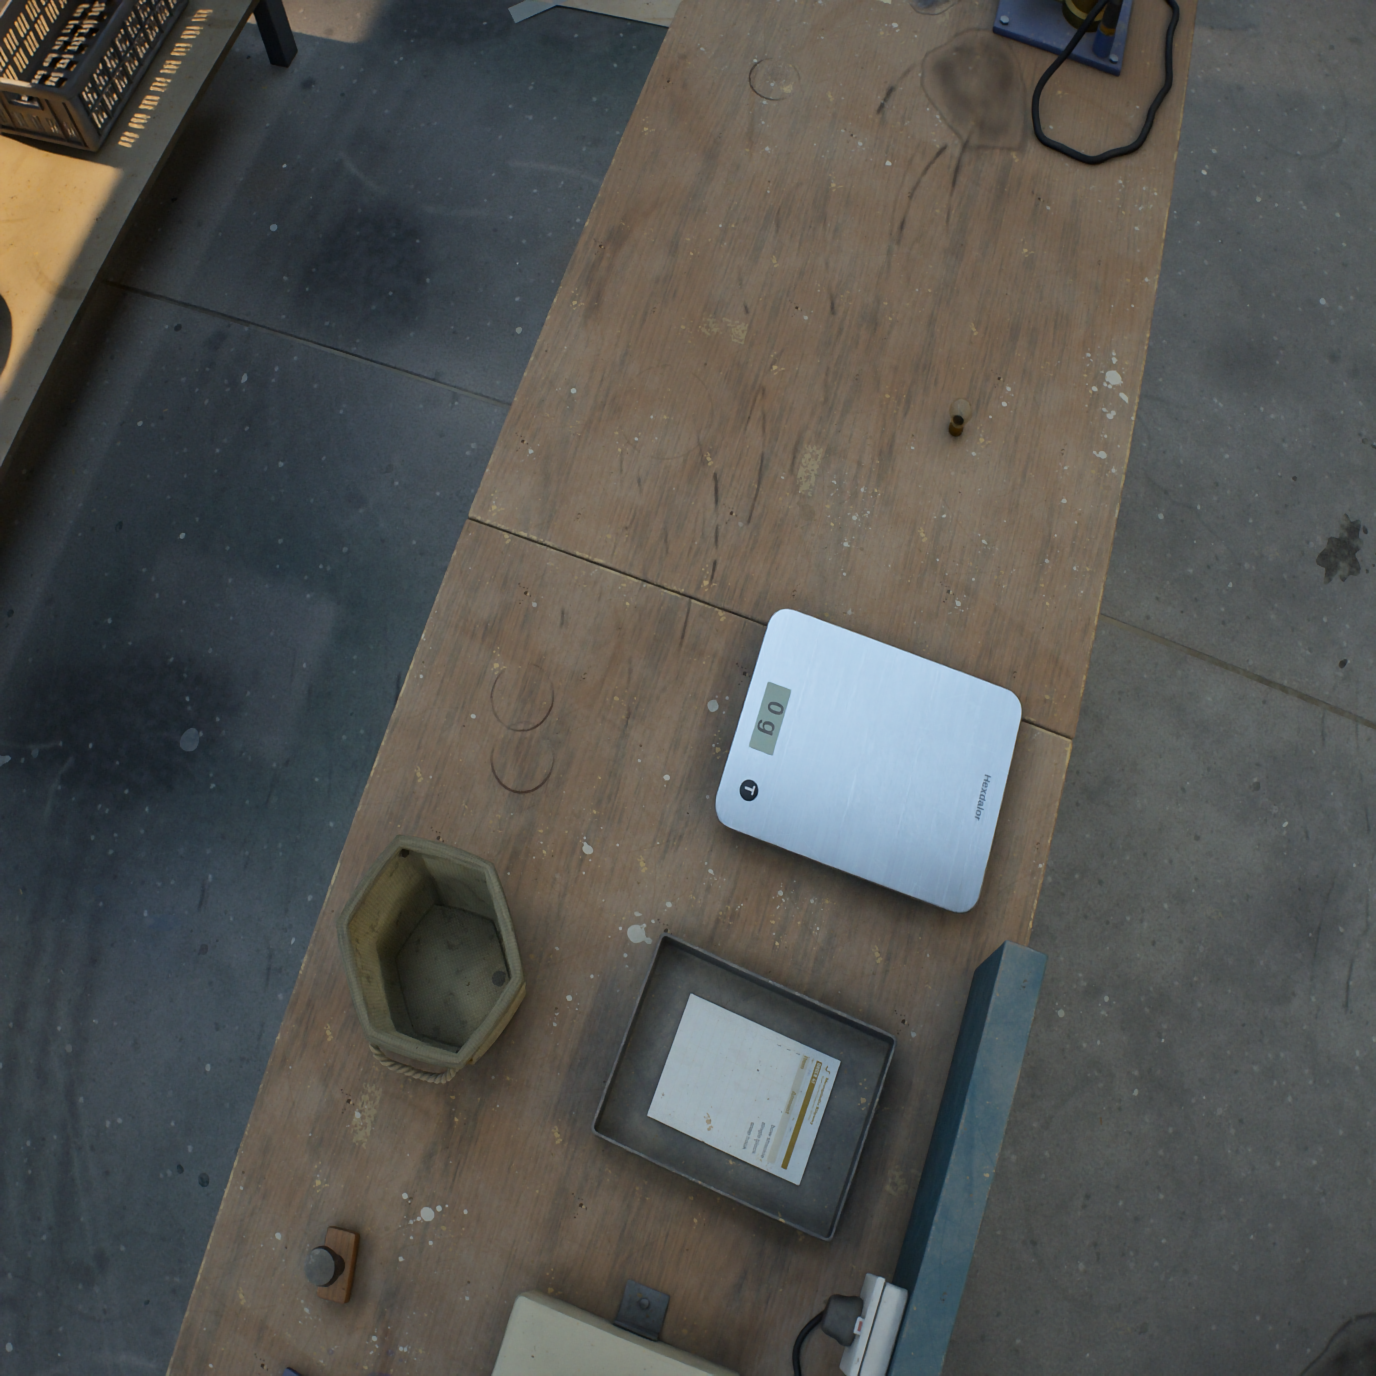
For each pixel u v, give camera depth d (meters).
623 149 1.457
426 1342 1.080
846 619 1.275
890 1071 1.145
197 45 2.419
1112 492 1.312
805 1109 1.130
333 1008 1.172
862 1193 1.113
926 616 1.274
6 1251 1.942
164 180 2.591
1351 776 2.138
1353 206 2.514
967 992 1.164
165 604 2.288
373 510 2.332
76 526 2.343
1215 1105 1.980
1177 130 1.460
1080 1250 1.920
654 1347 1.004
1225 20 2.678
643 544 1.304
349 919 1.073
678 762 1.236
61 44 2.431
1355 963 2.039
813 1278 1.092
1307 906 2.072
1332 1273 1.886
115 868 2.141
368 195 2.552
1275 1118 1.968
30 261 2.268
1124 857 2.109
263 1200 1.119
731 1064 1.144
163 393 2.425
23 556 2.328
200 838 2.154
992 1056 1.019
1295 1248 1.902
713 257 1.407
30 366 2.194
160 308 2.487
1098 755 2.163
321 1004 1.173
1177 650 2.217
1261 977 2.039
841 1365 1.014
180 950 2.096
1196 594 2.248
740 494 1.318
